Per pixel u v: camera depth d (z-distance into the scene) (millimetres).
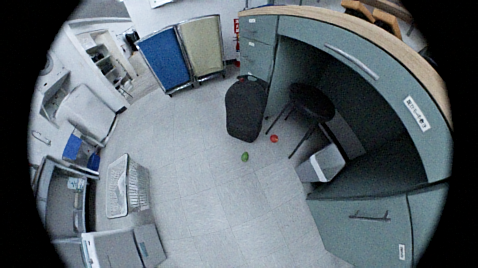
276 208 590
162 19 526
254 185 671
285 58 405
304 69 498
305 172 572
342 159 441
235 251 459
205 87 1228
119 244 165
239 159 761
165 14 488
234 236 512
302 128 880
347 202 226
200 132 884
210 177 702
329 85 563
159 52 618
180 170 725
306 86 475
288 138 832
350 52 103
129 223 463
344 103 502
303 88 462
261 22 287
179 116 996
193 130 898
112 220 422
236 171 720
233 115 638
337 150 468
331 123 717
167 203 600
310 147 786
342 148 658
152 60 641
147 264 223
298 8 126
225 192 653
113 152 811
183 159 768
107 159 759
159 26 585
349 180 338
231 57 1471
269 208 593
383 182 130
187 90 1233
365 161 344
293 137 836
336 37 109
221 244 483
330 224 312
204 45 779
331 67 469
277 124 902
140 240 303
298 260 384
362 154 454
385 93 71
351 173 380
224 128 894
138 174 570
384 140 266
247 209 598
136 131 947
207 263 405
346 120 533
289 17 174
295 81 580
